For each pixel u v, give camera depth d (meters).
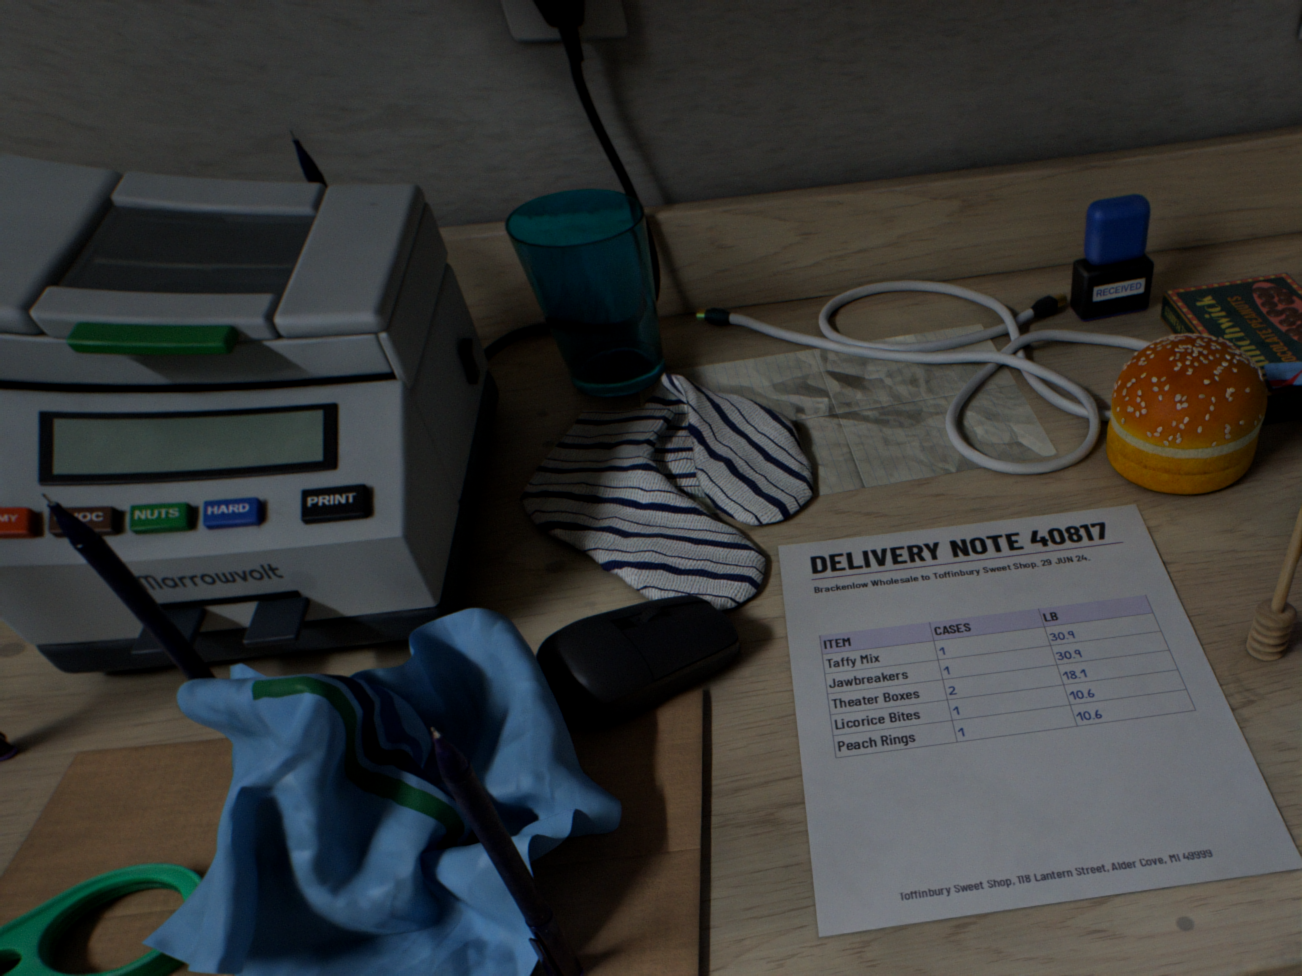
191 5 0.671
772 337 0.790
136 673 0.575
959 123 0.781
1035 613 0.588
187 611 0.536
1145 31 0.766
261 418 0.541
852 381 0.748
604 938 0.457
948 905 0.467
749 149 0.763
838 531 0.641
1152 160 0.807
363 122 0.711
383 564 0.535
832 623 0.587
